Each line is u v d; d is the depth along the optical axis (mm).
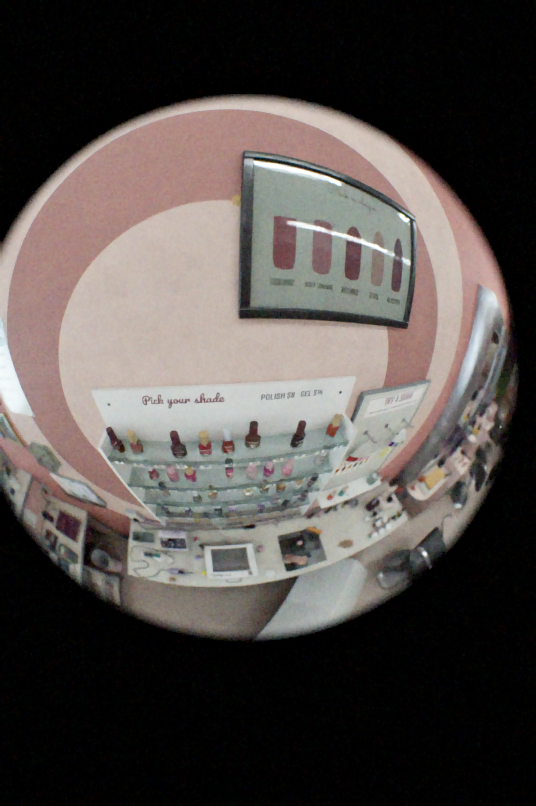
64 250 218
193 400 414
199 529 844
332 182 230
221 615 535
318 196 249
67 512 684
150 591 645
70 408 395
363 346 430
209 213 259
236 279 325
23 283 203
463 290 381
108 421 412
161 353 370
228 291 334
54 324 287
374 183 223
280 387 429
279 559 678
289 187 239
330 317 363
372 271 333
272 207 259
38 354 303
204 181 224
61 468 534
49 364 325
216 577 526
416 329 432
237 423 462
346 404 493
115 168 156
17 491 361
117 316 318
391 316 391
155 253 279
